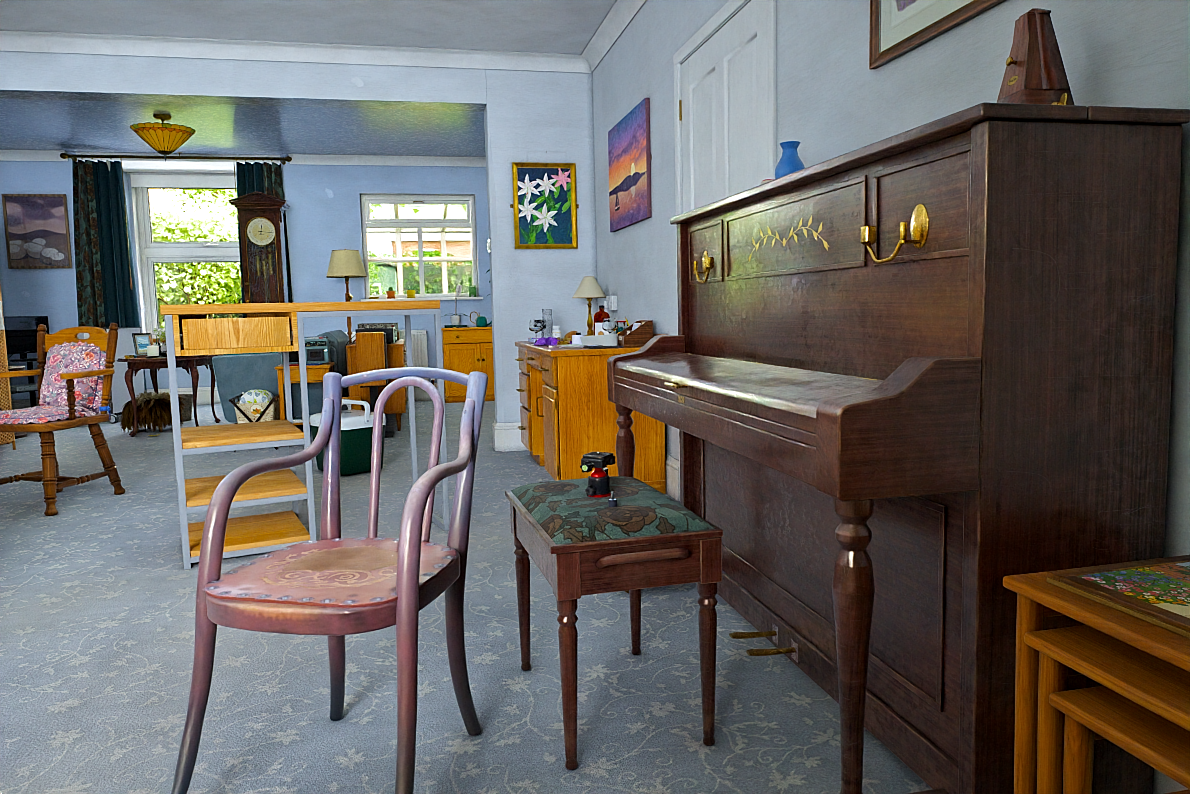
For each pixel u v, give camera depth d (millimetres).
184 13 4493
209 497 3158
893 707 1635
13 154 7928
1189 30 1339
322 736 1847
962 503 1400
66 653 2345
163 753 1790
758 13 2933
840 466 1247
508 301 5510
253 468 1662
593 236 5592
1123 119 1285
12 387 7370
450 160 8795
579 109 5495
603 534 1663
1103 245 1311
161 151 6694
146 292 9059
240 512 4003
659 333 4263
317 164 8541
